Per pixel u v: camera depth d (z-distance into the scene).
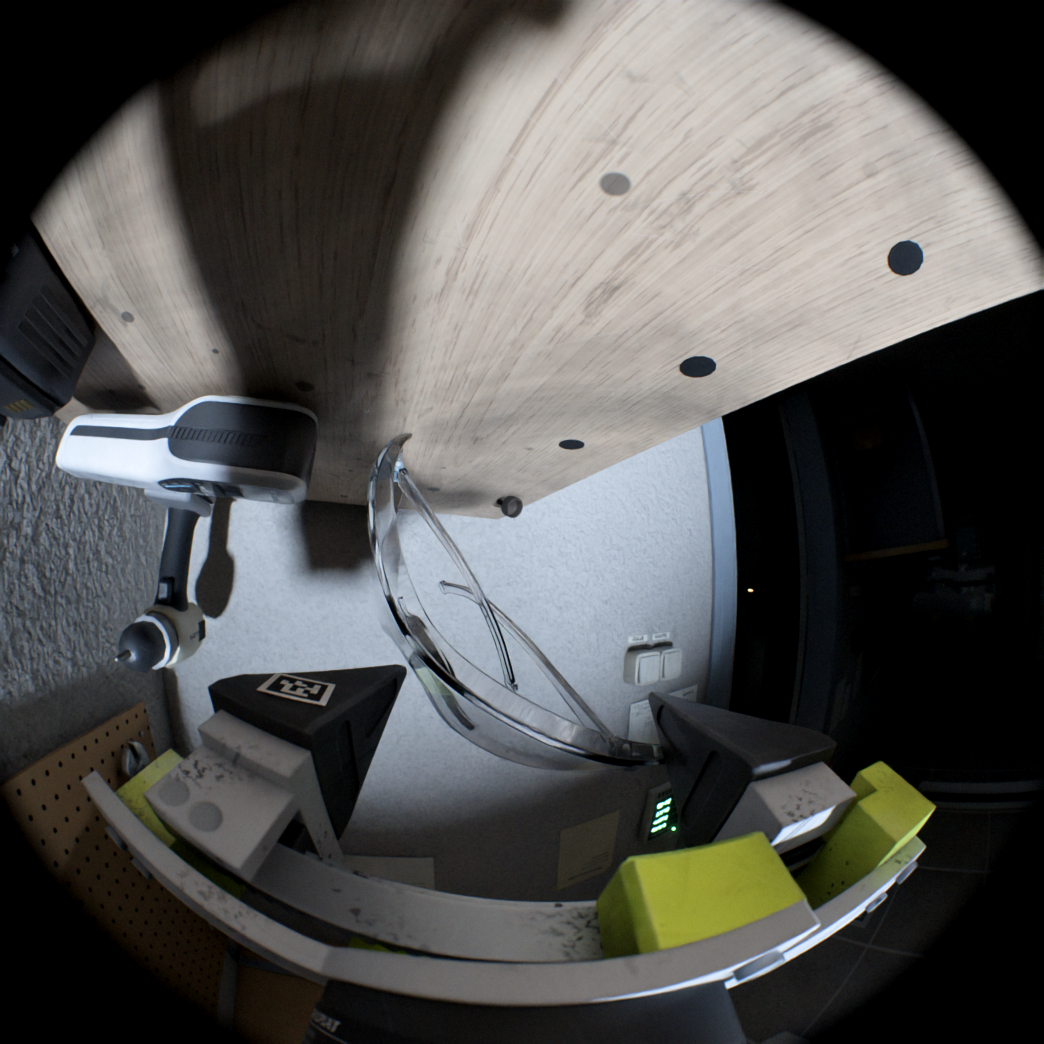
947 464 1.496
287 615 0.421
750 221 0.060
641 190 0.061
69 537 0.125
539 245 0.087
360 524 0.484
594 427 0.224
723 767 0.055
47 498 0.087
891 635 2.548
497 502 0.416
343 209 0.063
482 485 0.364
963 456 1.246
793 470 1.486
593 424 0.219
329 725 0.052
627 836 0.595
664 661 0.633
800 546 1.431
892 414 1.212
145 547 0.287
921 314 0.053
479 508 0.469
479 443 0.257
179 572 0.241
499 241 0.086
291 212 0.058
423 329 0.130
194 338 0.098
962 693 1.254
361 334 0.128
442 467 0.310
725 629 0.763
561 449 0.264
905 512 1.170
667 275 0.093
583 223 0.077
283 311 0.103
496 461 0.294
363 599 0.472
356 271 0.092
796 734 0.055
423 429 0.232
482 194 0.067
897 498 1.224
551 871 0.511
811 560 1.358
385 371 0.160
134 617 0.250
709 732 0.066
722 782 0.053
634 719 0.631
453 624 0.521
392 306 0.114
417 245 0.085
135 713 0.193
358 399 0.186
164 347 0.093
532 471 0.317
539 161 0.055
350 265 0.088
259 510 0.420
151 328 0.076
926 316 0.052
